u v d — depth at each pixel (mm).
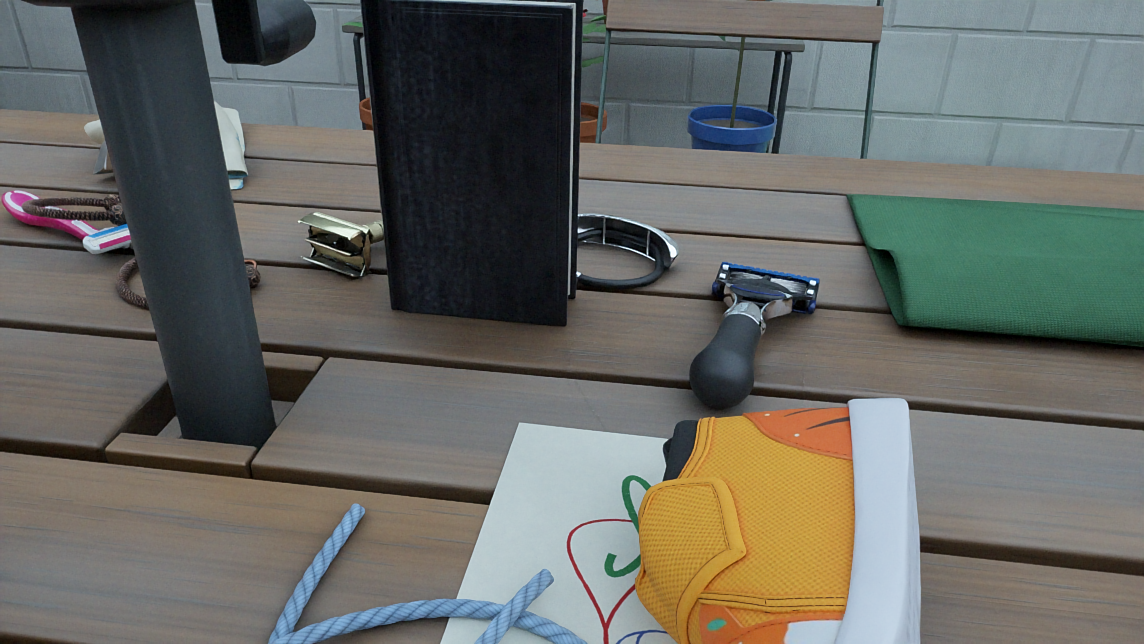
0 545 280
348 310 425
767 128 1642
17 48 2280
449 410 351
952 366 387
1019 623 258
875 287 457
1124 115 1970
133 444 329
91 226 496
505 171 379
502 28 348
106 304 427
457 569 273
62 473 312
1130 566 285
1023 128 2016
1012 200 577
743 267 445
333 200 558
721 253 493
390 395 360
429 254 406
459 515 296
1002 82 1973
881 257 488
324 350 396
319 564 267
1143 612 262
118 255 478
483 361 388
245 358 339
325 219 461
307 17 380
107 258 474
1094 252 489
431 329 410
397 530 289
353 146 659
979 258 431
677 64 2057
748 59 2028
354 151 648
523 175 378
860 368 385
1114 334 396
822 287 456
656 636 250
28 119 710
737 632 196
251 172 603
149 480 309
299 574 271
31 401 352
